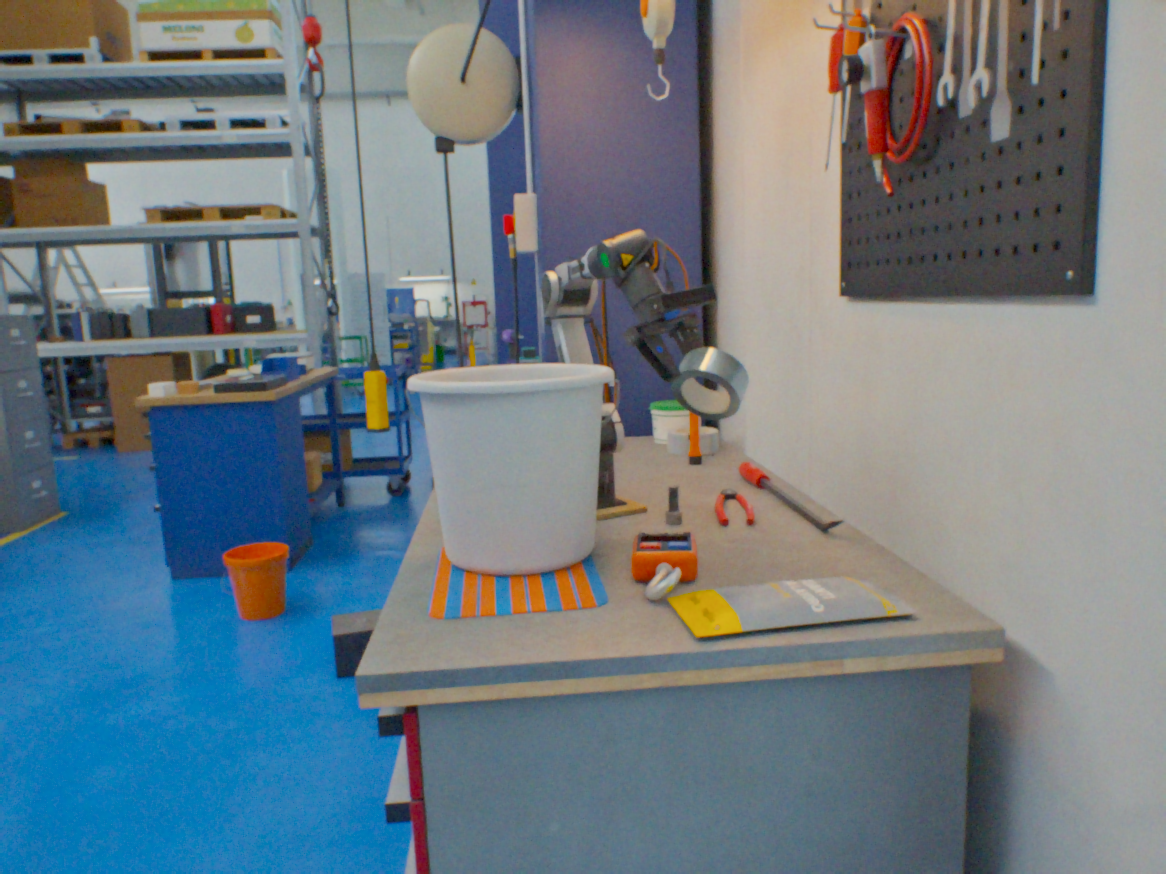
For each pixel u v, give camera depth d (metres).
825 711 1.004
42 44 7.620
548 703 0.974
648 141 2.358
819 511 1.511
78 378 9.781
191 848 2.097
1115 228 0.832
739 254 2.217
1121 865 0.868
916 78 1.119
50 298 8.690
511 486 1.173
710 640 0.970
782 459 1.942
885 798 1.028
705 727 0.994
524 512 1.184
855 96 1.399
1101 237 0.853
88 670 3.178
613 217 2.382
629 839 1.009
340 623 3.106
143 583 4.186
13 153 8.316
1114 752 0.871
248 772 2.436
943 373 1.187
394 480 5.847
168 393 4.154
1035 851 1.020
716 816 1.014
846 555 1.258
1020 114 0.976
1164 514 0.787
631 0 2.296
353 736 2.620
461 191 21.120
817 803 1.022
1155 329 0.786
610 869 1.013
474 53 2.581
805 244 1.716
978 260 1.056
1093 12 0.825
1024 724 1.031
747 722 0.998
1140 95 0.789
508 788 0.986
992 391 1.066
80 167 8.342
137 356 8.123
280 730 2.673
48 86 8.235
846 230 1.467
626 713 0.984
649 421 2.481
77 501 6.106
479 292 21.538
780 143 1.839
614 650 0.953
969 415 1.123
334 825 2.171
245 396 4.088
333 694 2.910
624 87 2.330
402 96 20.662
